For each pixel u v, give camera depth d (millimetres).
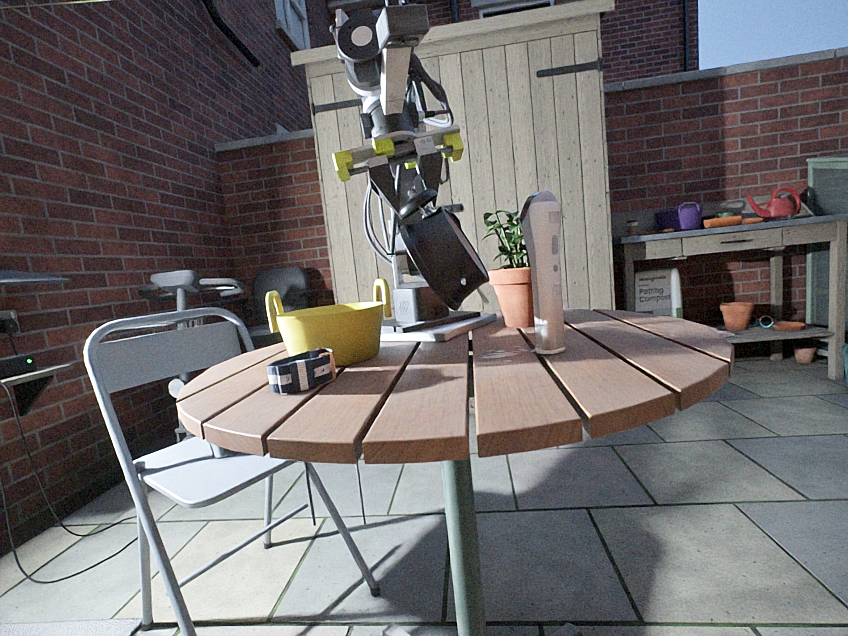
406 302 741
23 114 1666
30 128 1687
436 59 2111
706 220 2333
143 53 2344
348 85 2177
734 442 1696
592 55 2028
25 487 1553
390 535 1344
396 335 685
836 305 2202
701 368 371
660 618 939
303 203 2957
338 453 299
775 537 1149
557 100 2073
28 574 1346
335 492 1652
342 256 2304
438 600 1059
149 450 2136
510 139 2124
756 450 1615
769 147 2578
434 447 286
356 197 2252
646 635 902
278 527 1453
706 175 2640
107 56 2097
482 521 1365
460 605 677
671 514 1292
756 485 1393
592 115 2065
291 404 399
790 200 2504
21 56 1680
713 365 376
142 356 1059
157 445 2193
